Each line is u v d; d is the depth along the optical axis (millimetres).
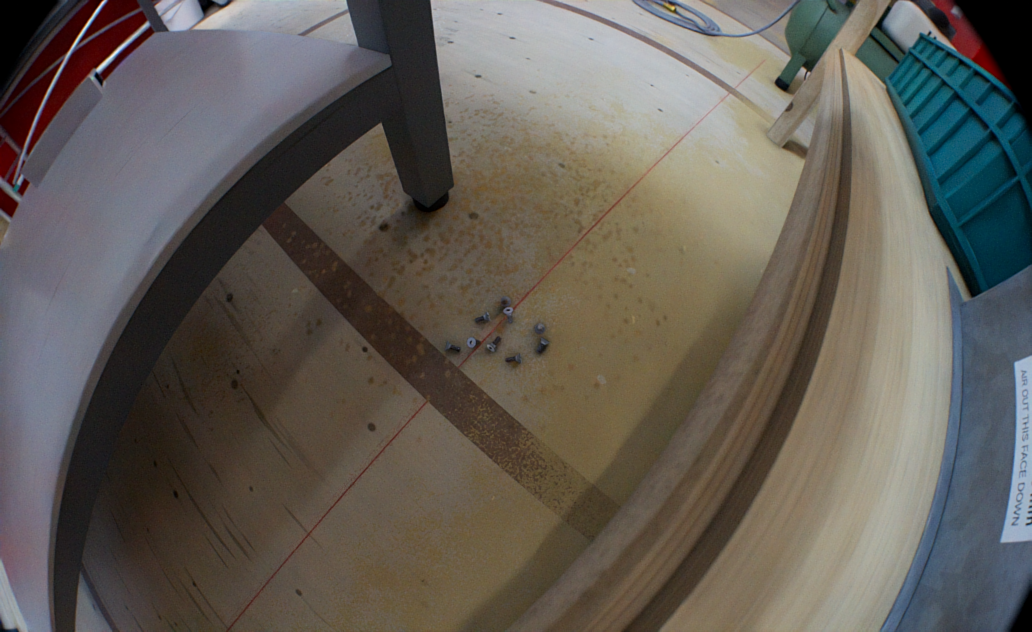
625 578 74
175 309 186
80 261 149
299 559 317
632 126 484
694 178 461
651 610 67
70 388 122
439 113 291
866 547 61
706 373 385
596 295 403
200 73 213
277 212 424
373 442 355
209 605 284
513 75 509
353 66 190
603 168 454
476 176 439
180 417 347
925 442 69
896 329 80
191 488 325
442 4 611
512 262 410
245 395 360
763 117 537
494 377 376
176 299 183
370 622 304
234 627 281
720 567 62
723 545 64
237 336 378
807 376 76
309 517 331
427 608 313
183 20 761
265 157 181
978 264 77
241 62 208
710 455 84
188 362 366
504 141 458
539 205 430
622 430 366
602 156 460
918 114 113
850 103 132
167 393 354
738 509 69
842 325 79
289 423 355
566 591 92
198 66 220
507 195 434
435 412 365
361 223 417
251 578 304
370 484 344
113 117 221
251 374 367
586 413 370
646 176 455
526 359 382
